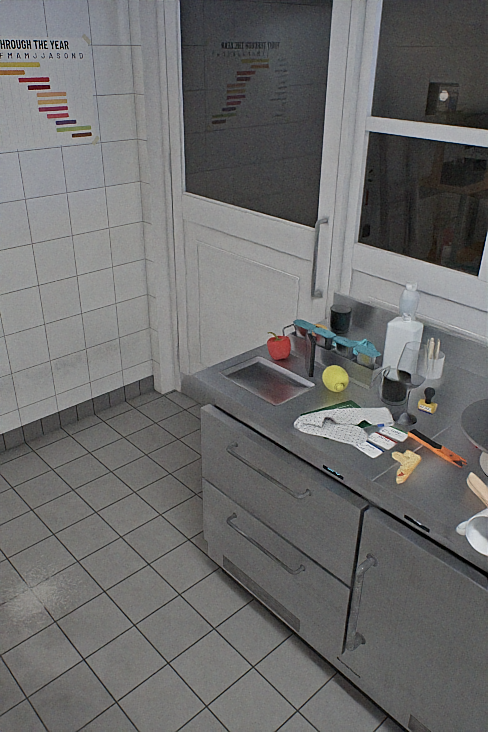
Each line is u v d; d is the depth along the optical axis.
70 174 2.767
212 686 1.956
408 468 1.472
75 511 2.664
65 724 1.842
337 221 2.305
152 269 3.198
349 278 2.395
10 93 2.469
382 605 1.587
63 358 3.091
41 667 2.006
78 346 3.127
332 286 2.427
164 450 3.065
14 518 2.620
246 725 1.847
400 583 1.510
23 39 2.431
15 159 2.577
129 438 3.152
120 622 2.164
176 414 3.358
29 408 3.059
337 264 2.380
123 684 1.958
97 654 2.051
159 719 1.859
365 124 2.127
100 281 3.078
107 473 2.898
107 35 2.656
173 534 2.550
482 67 4.744
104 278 3.088
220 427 1.893
